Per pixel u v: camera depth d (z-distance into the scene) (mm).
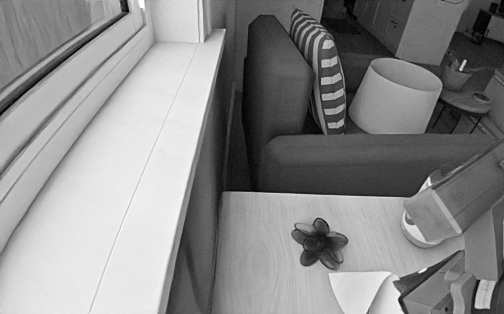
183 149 283
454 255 202
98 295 168
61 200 223
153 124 313
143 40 458
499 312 116
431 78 1101
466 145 834
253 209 415
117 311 161
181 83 395
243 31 1921
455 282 149
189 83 395
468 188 122
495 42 4666
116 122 312
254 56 942
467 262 148
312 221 405
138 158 269
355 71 1341
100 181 242
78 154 268
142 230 208
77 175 246
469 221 114
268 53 805
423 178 861
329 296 322
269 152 783
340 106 909
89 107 305
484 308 130
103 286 172
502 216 127
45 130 231
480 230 133
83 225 206
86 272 178
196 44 520
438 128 2023
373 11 3604
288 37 868
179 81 398
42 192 227
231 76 1840
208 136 739
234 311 303
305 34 863
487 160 131
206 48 506
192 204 535
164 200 231
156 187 242
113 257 189
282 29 933
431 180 331
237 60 2068
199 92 376
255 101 948
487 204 119
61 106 261
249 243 371
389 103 1013
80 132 289
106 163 260
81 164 257
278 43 817
